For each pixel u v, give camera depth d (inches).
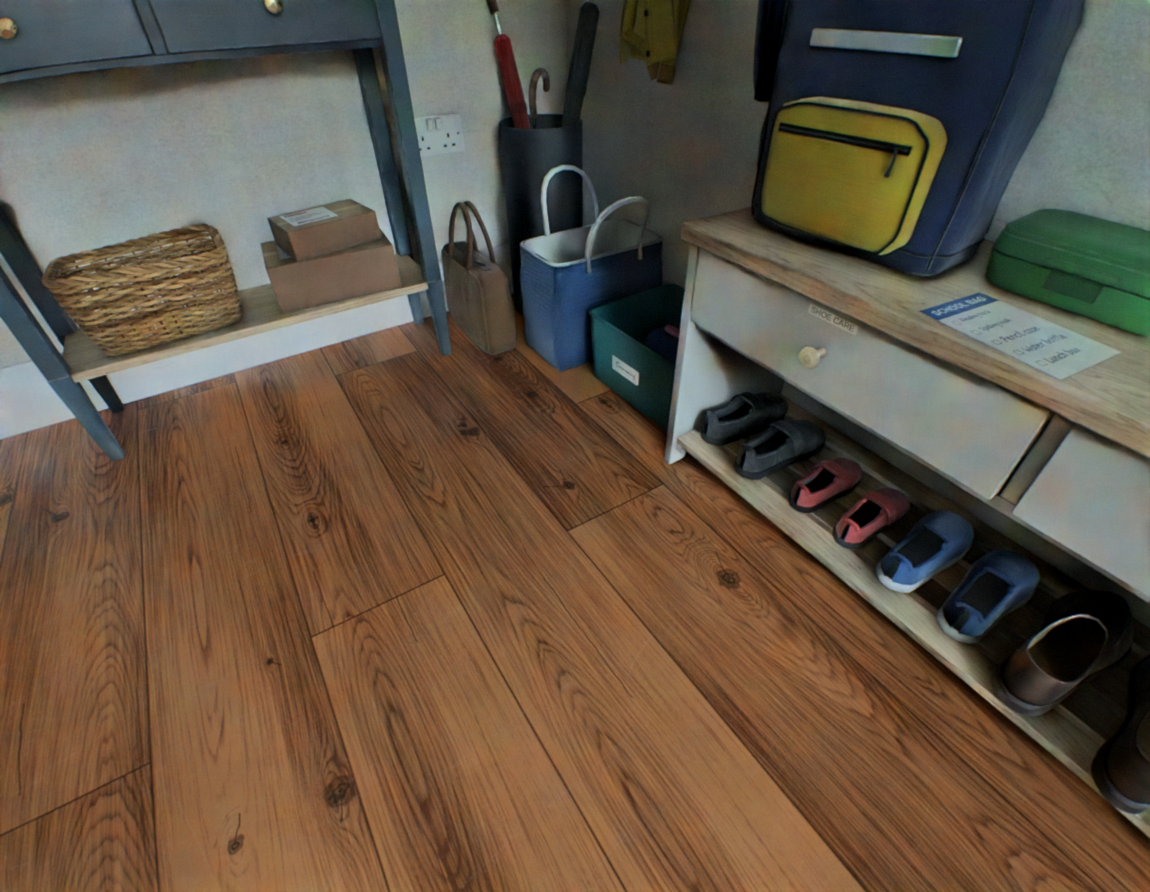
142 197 43.37
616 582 34.50
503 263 63.40
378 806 25.11
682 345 36.20
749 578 34.56
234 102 43.25
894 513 33.02
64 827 24.37
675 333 50.22
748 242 28.98
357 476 42.14
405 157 43.15
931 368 22.69
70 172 40.26
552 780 25.90
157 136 41.86
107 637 31.80
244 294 48.96
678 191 49.06
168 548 36.89
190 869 23.24
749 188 42.48
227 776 26.09
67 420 48.13
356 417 47.84
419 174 44.41
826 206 25.61
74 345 42.44
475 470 42.50
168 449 44.87
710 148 44.25
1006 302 23.49
